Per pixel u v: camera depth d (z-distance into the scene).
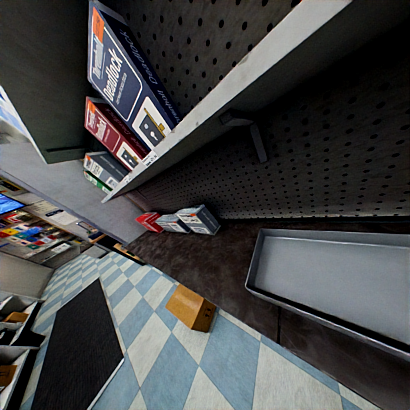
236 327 0.737
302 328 0.169
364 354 0.134
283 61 0.079
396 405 0.107
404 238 0.188
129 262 2.064
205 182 0.395
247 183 0.327
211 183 0.386
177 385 0.629
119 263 2.189
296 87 0.155
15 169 0.548
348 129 0.177
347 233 0.225
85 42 0.222
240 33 0.154
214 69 0.189
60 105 0.314
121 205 0.854
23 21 0.174
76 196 0.687
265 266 0.268
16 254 3.169
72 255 3.916
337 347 0.145
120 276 1.788
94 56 0.165
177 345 0.778
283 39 0.070
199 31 0.167
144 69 0.162
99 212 0.756
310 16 0.062
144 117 0.204
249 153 0.264
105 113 0.243
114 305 1.318
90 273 2.324
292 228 0.337
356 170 0.209
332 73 0.148
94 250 2.760
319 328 0.163
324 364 0.139
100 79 0.187
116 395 0.690
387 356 0.128
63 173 0.660
